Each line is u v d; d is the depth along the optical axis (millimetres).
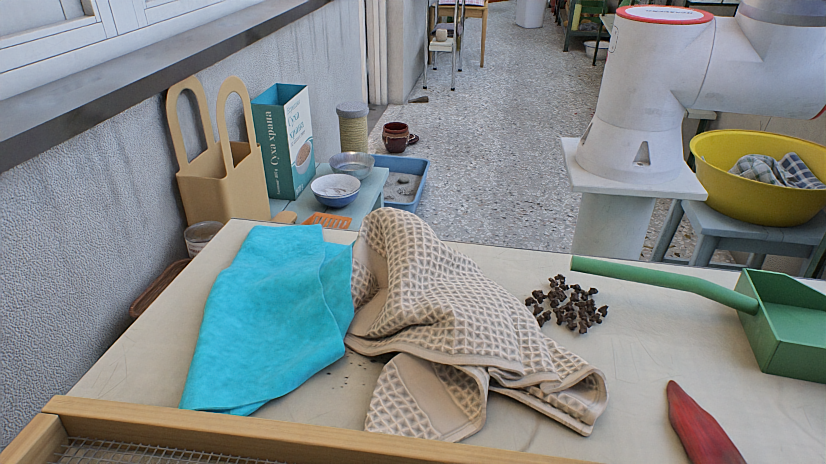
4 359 733
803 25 614
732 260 1954
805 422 380
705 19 666
